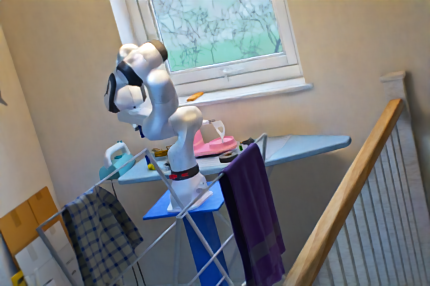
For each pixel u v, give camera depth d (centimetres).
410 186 384.7
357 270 286.2
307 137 382.5
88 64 428.9
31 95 448.2
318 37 380.6
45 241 217.8
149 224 449.7
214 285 356.5
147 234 452.5
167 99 322.6
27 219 436.5
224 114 411.0
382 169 326.1
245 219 229.7
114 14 414.2
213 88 425.0
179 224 198.6
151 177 386.8
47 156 458.3
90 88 433.4
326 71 384.8
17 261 421.0
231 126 411.9
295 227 418.6
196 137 392.8
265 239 234.7
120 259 240.9
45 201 453.0
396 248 334.6
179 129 337.7
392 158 349.4
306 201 411.4
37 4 427.4
